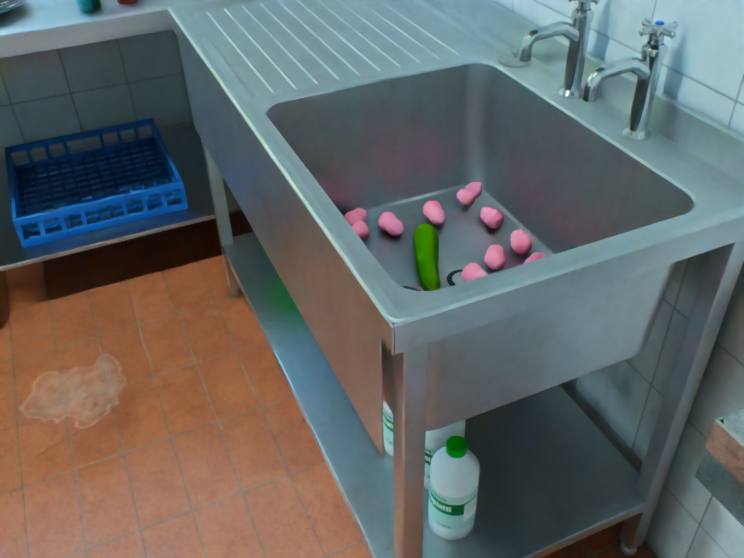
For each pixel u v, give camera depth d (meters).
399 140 1.524
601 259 0.962
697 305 1.192
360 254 0.983
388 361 1.061
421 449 1.055
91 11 1.913
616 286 1.074
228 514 1.714
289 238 1.271
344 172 1.511
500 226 1.526
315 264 1.151
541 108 1.370
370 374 1.030
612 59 1.311
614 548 1.621
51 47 1.822
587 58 1.346
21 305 2.335
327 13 1.765
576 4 1.360
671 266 1.106
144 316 2.278
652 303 1.142
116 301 2.339
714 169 1.134
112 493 1.768
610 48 1.308
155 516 1.714
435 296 0.910
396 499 1.144
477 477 1.337
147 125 2.659
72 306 2.325
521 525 1.446
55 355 2.150
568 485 1.516
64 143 2.575
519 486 1.517
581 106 1.318
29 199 2.406
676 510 1.494
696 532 1.453
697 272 1.259
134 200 2.372
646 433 1.518
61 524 1.704
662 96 1.203
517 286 0.923
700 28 1.115
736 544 1.354
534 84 1.398
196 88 1.763
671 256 1.019
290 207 1.203
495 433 1.628
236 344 2.168
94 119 2.725
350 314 1.042
